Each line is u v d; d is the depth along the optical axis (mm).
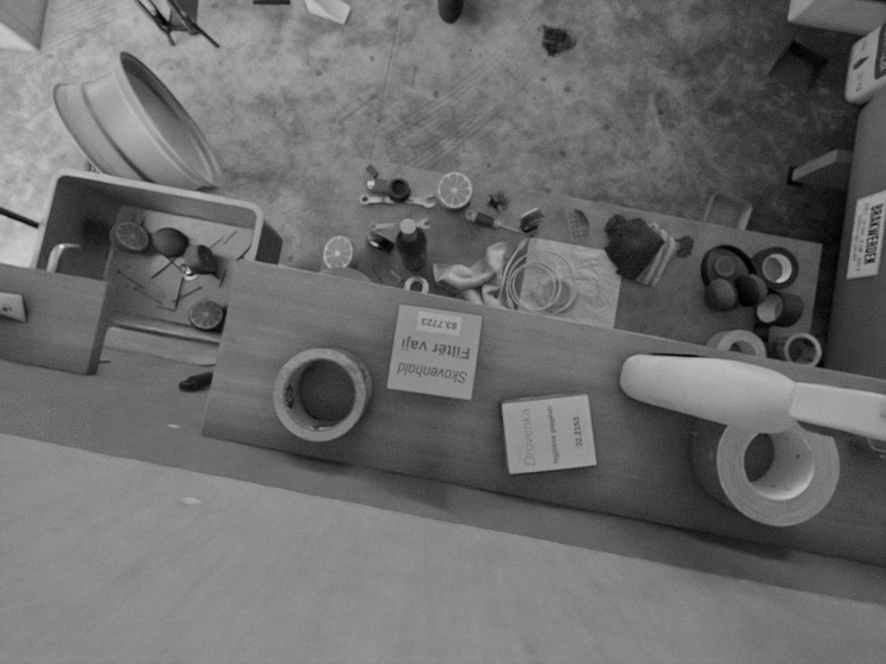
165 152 1549
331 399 465
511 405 441
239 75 2033
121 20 2046
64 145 2012
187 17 1840
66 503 276
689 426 465
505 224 1106
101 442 391
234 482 358
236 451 436
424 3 2056
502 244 1093
